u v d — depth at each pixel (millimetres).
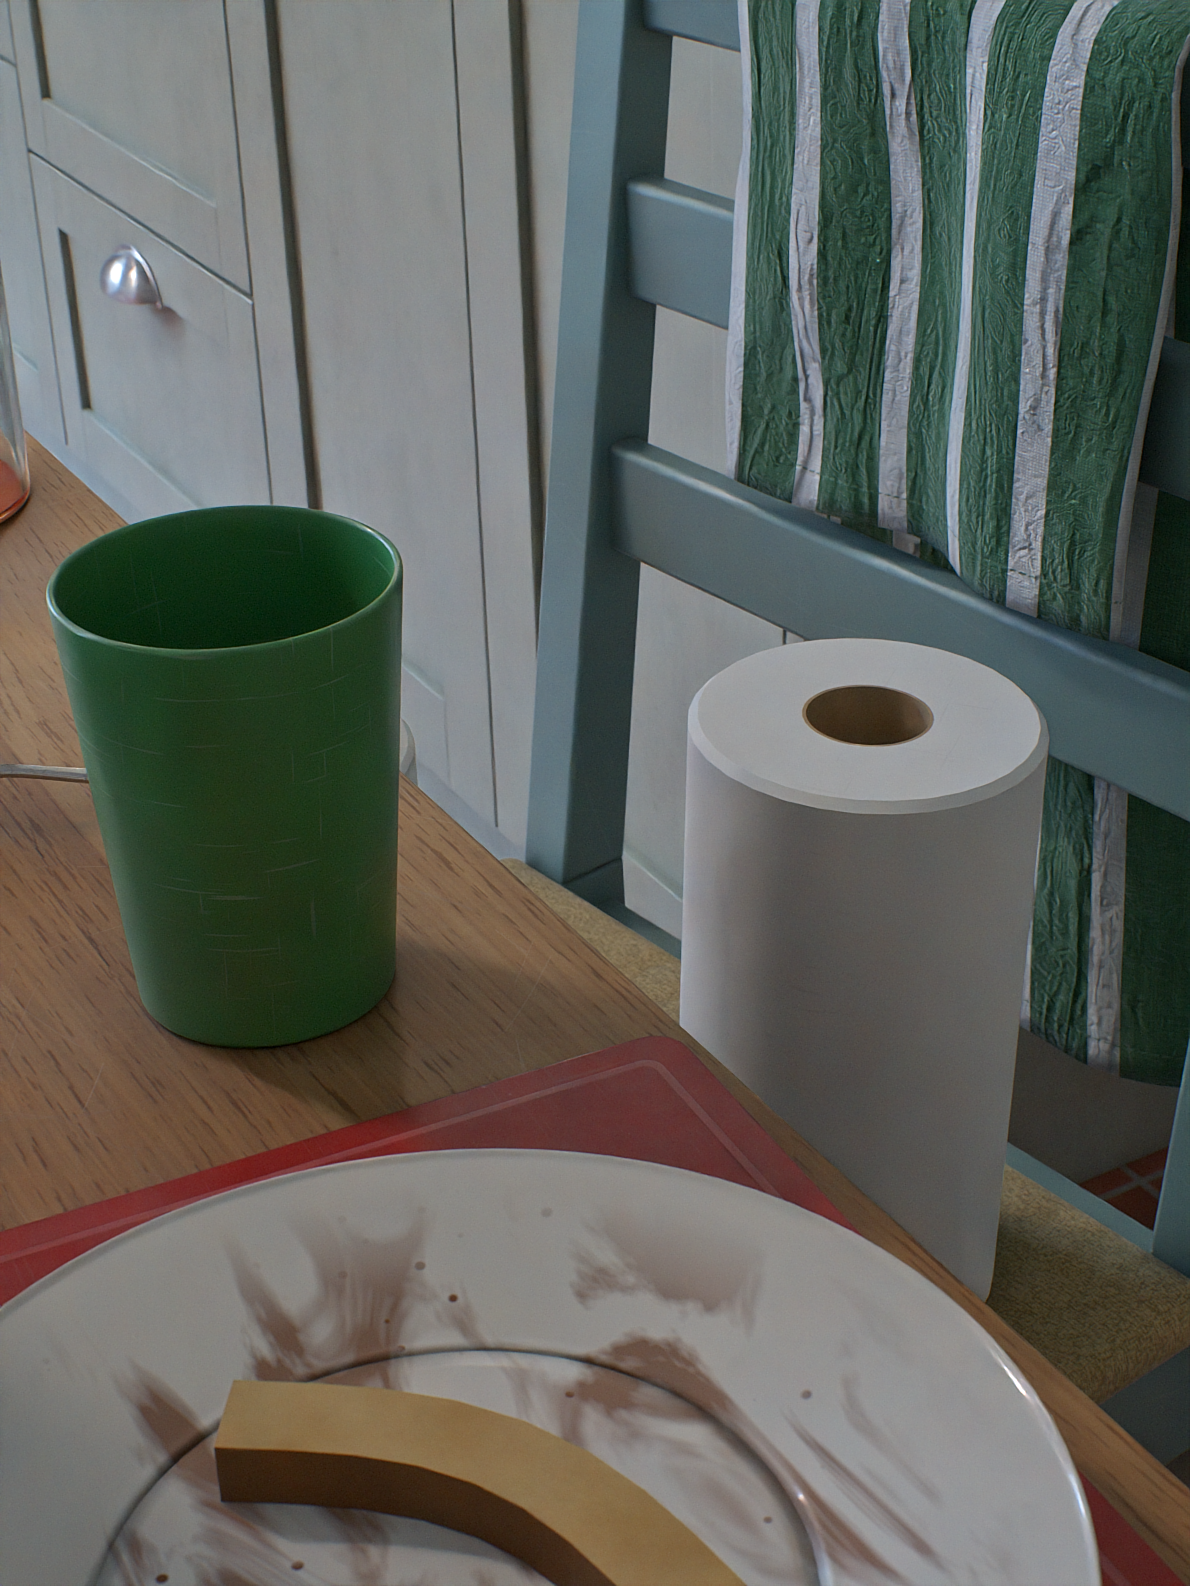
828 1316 463
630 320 1113
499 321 1637
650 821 1658
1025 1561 410
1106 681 943
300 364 1954
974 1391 442
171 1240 482
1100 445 893
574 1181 494
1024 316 893
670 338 1474
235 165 1949
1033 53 861
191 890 555
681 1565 407
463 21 1572
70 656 539
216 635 595
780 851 817
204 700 527
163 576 585
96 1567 427
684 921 881
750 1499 436
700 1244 481
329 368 1917
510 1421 436
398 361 1807
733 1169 526
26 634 764
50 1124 556
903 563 1016
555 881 1218
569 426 1137
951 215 929
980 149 893
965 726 843
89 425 2434
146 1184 537
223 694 527
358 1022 586
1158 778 939
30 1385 454
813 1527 430
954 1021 847
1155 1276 953
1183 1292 946
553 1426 452
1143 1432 969
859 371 988
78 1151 548
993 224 891
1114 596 908
